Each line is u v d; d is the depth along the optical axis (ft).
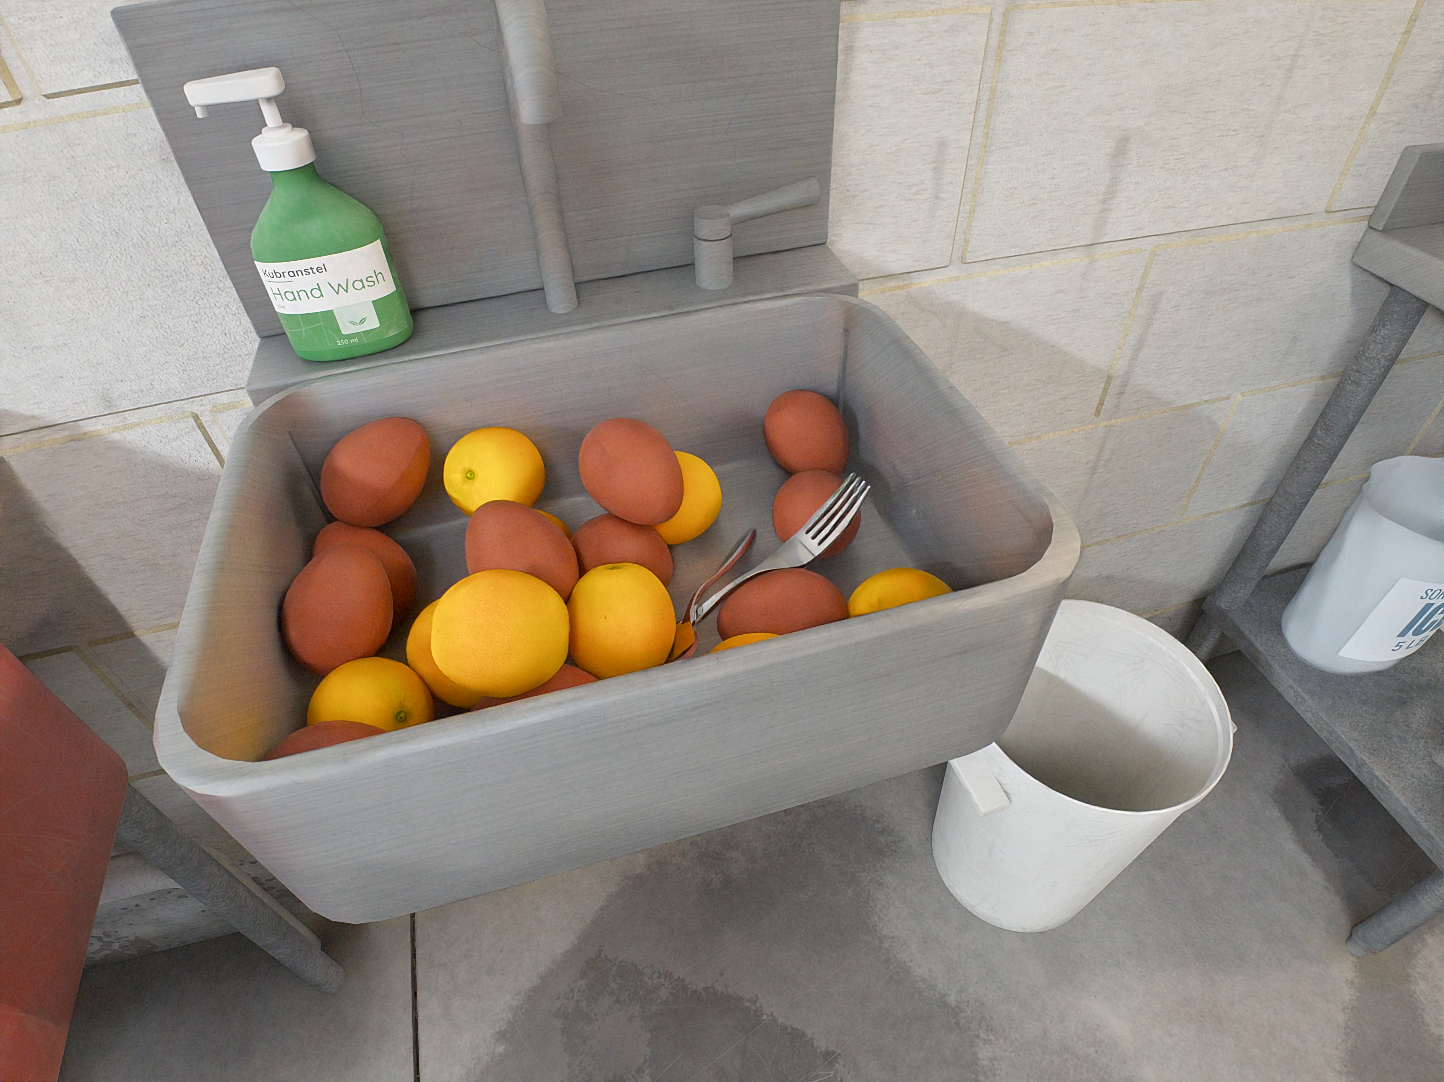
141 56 1.317
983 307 2.275
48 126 1.373
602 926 3.485
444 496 1.843
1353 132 2.215
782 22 1.581
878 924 3.449
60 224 1.485
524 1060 3.103
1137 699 3.141
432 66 1.464
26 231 1.474
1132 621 3.008
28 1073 1.435
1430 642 3.391
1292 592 3.640
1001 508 1.356
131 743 2.494
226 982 3.333
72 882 1.703
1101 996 3.191
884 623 1.074
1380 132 2.224
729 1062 3.080
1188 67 1.930
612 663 1.375
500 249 1.739
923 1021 3.159
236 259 1.593
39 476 1.815
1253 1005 3.126
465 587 1.229
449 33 1.435
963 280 2.192
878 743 1.281
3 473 1.783
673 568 1.773
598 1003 3.254
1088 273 2.295
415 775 0.991
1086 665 3.239
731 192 1.798
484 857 1.179
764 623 1.454
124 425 1.805
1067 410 2.671
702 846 3.742
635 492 1.508
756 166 1.773
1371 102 2.159
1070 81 1.875
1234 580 3.478
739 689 1.061
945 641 1.126
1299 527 3.676
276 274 1.481
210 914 3.321
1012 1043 3.084
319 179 1.449
